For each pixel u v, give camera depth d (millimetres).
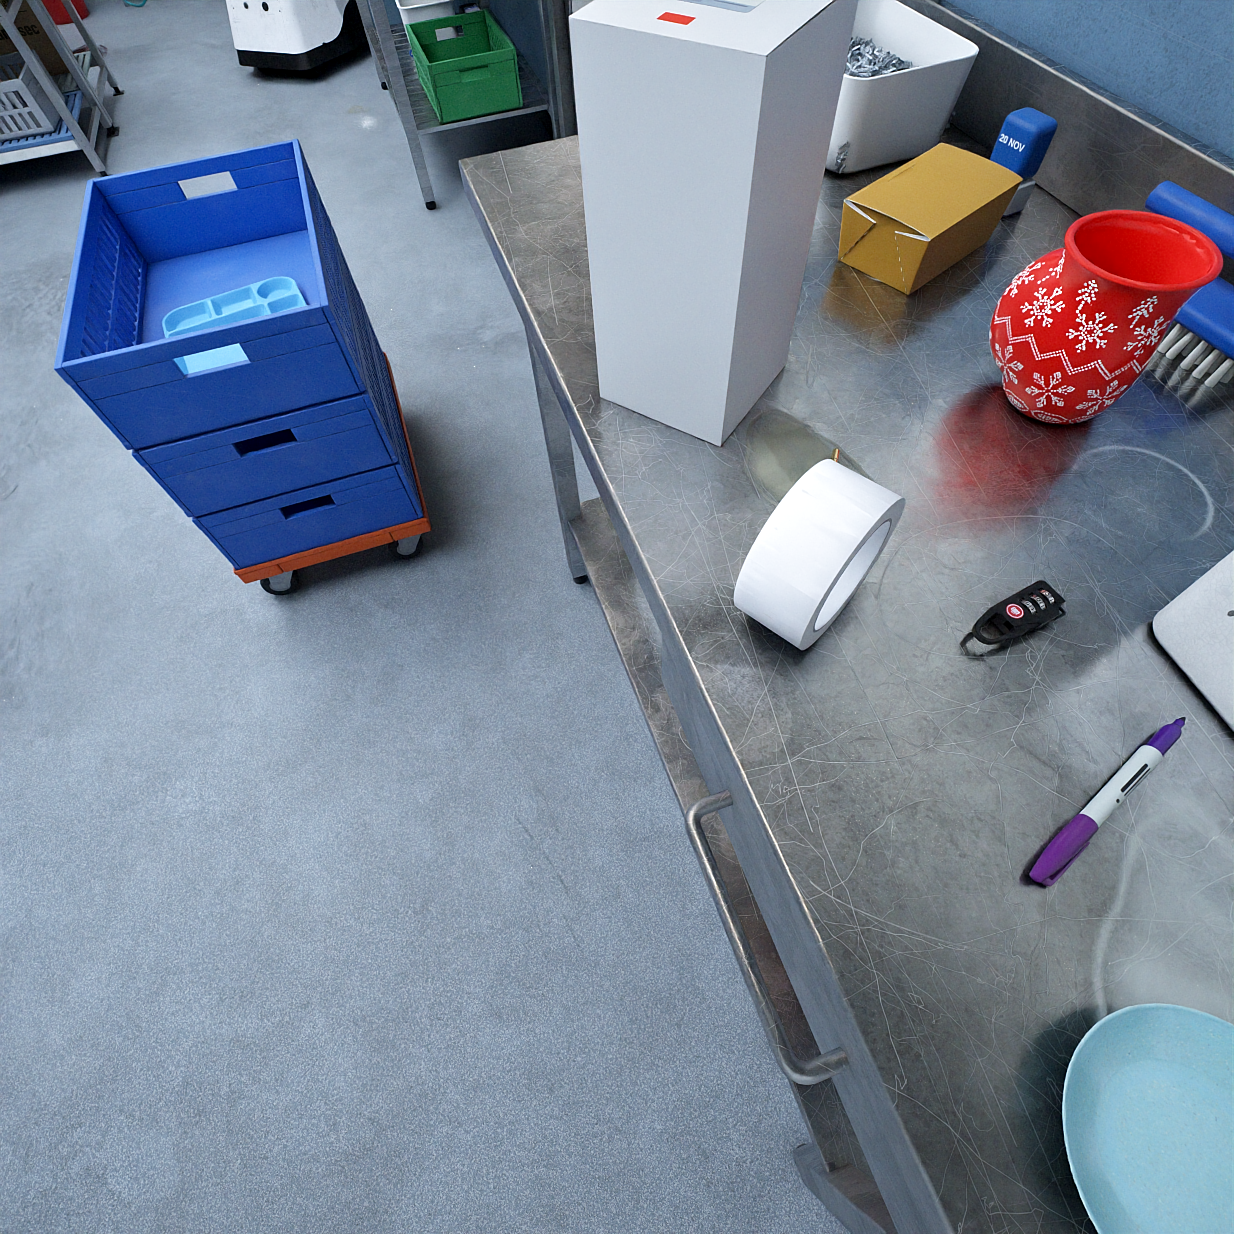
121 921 1177
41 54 2789
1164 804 373
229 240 1419
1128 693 409
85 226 1180
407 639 1461
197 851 1236
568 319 634
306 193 1205
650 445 540
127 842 1251
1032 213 695
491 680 1398
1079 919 345
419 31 2377
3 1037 1090
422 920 1156
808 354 591
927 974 335
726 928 442
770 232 422
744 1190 948
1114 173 643
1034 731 399
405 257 2269
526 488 1682
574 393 578
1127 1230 276
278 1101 1028
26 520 1699
